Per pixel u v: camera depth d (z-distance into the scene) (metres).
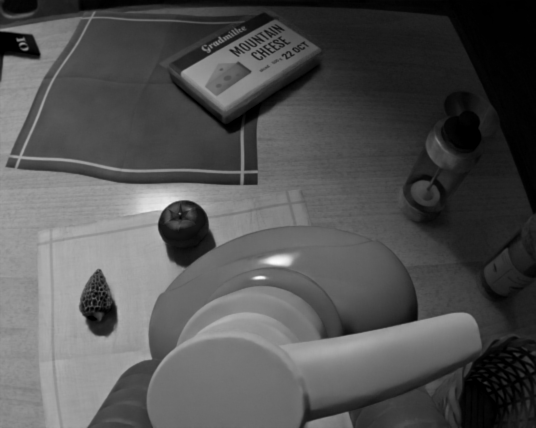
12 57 0.695
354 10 0.781
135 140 0.609
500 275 0.469
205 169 0.590
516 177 0.610
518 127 1.667
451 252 0.545
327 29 0.747
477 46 1.909
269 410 0.053
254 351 0.054
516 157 0.629
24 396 0.432
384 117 0.650
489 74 1.814
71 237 0.532
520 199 0.591
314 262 0.107
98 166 0.586
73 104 0.640
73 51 0.700
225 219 0.555
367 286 0.103
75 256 0.520
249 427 0.054
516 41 1.969
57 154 0.593
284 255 0.109
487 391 0.450
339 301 0.101
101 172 0.581
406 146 0.625
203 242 0.538
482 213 0.576
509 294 0.483
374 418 0.075
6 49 0.701
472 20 2.017
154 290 0.505
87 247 0.527
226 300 0.074
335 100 0.662
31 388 0.438
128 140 0.609
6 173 0.575
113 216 0.550
